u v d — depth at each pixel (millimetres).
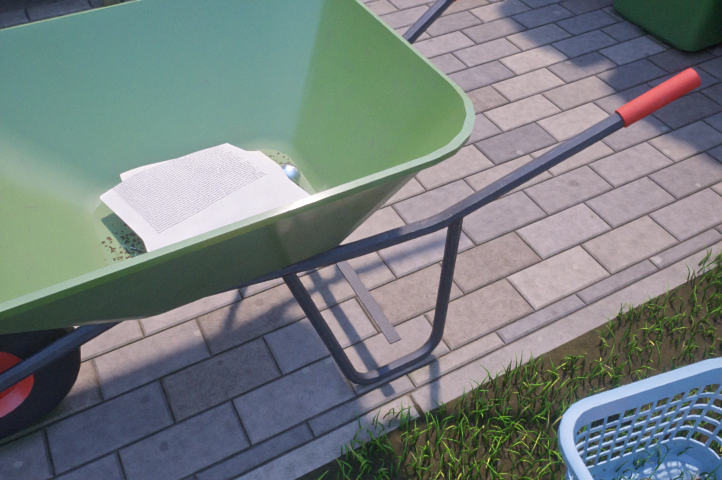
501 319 1371
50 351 995
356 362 1296
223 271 884
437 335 1266
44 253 965
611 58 2108
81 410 1227
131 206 1062
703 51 2138
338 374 1277
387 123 1027
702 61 2098
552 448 1170
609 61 2094
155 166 1143
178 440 1179
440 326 1251
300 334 1344
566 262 1484
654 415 1170
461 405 1230
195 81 1173
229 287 980
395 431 1193
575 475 905
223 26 1169
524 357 1304
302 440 1181
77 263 995
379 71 1047
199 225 1032
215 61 1179
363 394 1249
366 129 1067
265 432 1190
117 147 1146
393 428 1196
